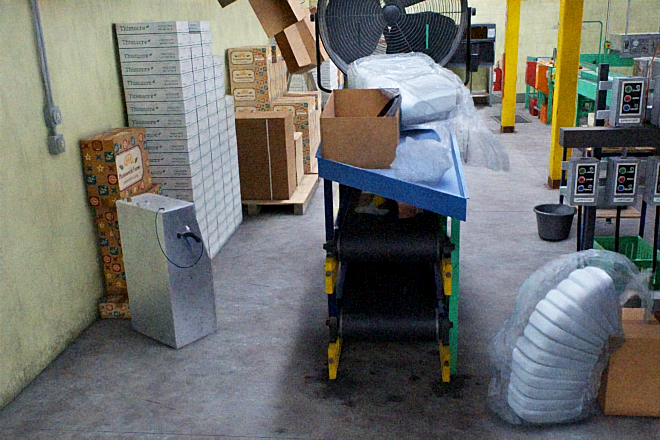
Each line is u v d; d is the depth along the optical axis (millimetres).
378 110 3246
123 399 3307
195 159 4836
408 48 4245
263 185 6434
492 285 4545
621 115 3052
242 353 3725
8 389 3311
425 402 3186
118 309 4222
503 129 10456
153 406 3236
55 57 3759
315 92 8364
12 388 3344
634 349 2929
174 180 4760
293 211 6510
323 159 2809
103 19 4360
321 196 7035
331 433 2972
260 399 3262
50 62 3706
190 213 3718
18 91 3398
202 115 5000
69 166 3913
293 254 5295
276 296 4489
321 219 6212
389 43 4273
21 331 3422
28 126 3487
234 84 7393
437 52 4191
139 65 4542
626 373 2967
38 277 3581
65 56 3870
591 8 13315
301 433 2980
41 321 3610
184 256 3735
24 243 3449
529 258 5025
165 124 4644
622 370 2965
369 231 3155
